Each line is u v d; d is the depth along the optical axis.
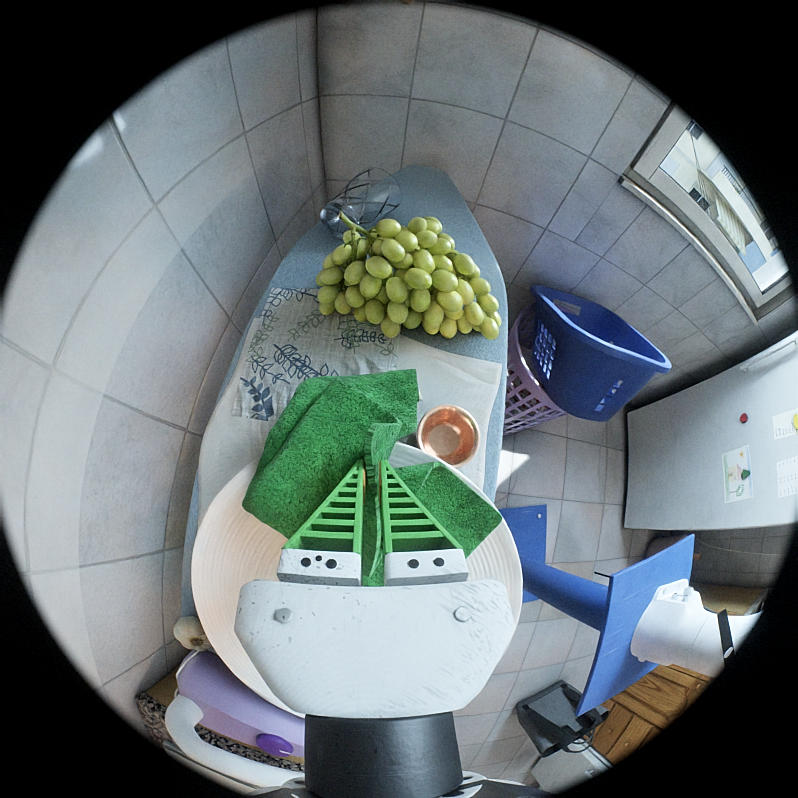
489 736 0.705
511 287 0.806
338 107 0.325
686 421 0.804
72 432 0.130
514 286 0.797
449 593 0.081
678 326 0.632
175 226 0.200
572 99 0.199
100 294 0.136
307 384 0.224
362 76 0.248
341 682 0.050
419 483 0.196
